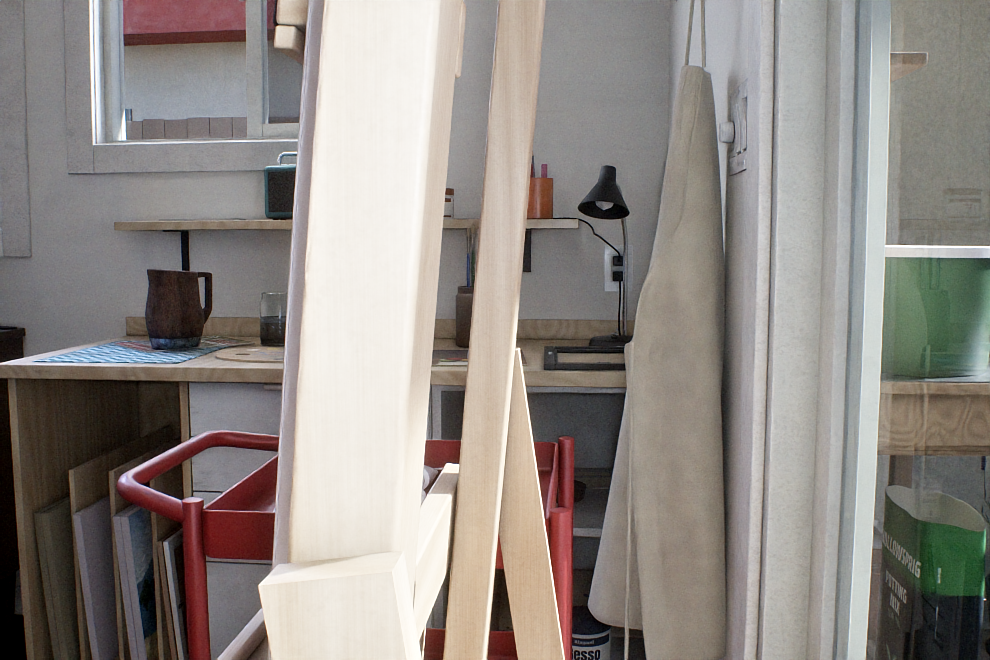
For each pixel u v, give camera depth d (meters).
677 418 1.319
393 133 0.271
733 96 1.266
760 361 1.056
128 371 1.857
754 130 1.061
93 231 2.448
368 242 0.275
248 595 1.913
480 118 2.332
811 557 1.042
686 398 1.306
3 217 2.449
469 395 0.755
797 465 1.039
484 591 0.770
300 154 0.393
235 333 2.426
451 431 2.015
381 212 0.274
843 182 0.948
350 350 0.279
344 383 0.280
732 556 1.284
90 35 2.382
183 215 2.422
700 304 1.297
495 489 0.761
